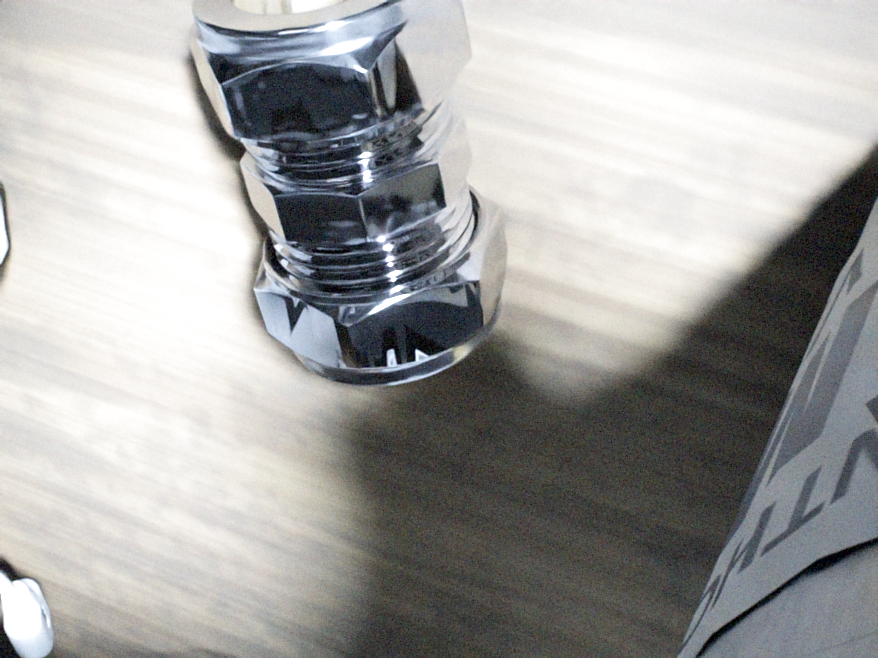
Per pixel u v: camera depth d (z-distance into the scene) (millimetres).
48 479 244
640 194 161
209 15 141
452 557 212
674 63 150
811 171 150
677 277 165
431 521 209
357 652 236
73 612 267
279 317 159
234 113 141
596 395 181
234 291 198
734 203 157
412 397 195
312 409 205
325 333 155
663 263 165
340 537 220
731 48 146
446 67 144
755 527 102
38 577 265
